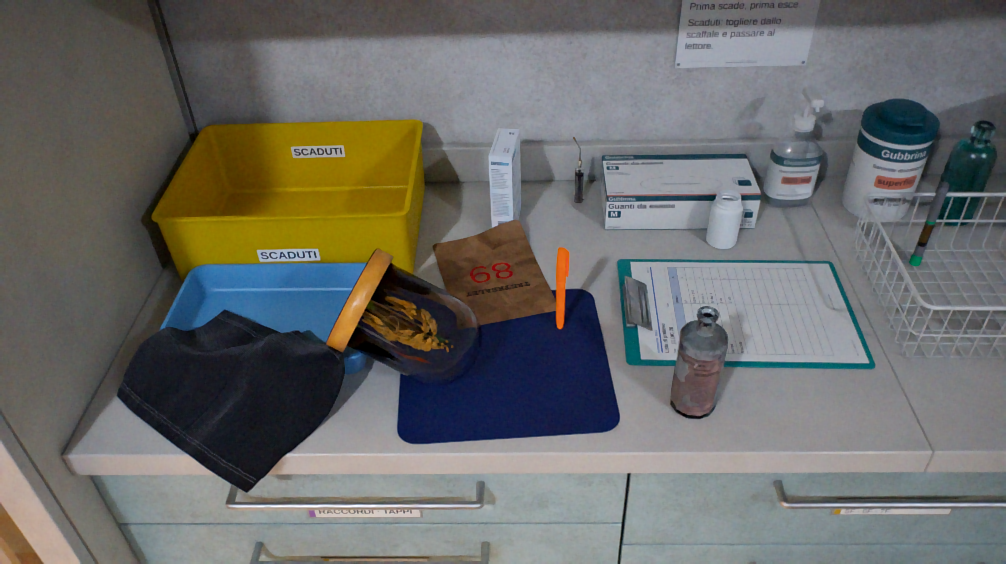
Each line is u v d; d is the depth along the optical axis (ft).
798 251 4.118
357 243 3.858
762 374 3.468
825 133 4.544
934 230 4.220
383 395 3.440
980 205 4.381
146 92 4.015
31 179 3.077
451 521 3.613
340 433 3.286
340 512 3.574
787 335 3.629
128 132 3.829
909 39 4.188
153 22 4.099
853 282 3.918
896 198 4.180
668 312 3.772
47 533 3.260
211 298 3.960
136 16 3.921
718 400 3.362
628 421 3.290
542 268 4.074
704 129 4.542
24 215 3.032
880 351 3.553
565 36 4.212
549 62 4.305
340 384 3.320
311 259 3.921
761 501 3.476
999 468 3.180
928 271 3.955
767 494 3.444
